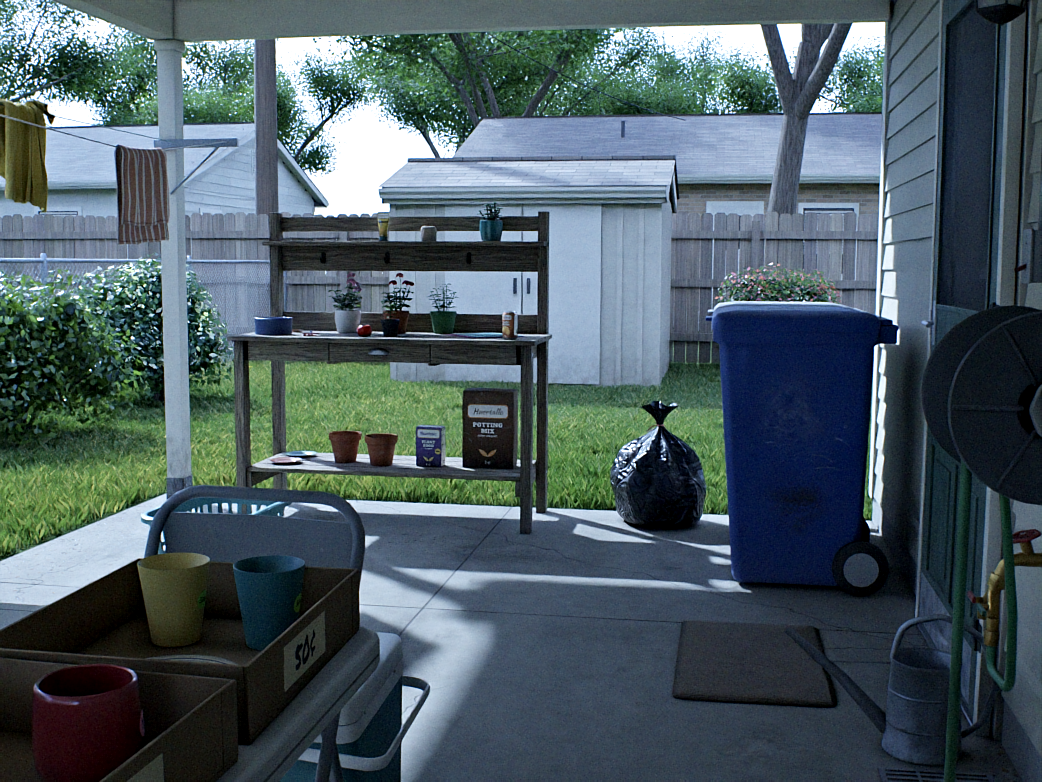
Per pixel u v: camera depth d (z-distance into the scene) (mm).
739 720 3055
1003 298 2820
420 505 5783
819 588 4318
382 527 5294
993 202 2921
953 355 2128
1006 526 2232
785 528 4271
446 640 3703
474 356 5142
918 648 2913
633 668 3452
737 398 4226
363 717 2276
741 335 4174
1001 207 2822
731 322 4171
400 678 2587
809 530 4257
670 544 4999
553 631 3801
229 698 1003
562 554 4818
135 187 4671
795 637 2913
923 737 2765
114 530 5189
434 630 3804
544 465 5591
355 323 5557
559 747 2880
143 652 1293
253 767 1017
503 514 5586
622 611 4025
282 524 2023
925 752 2765
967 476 1959
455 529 5263
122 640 1333
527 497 5159
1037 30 2725
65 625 1262
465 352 5146
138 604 1430
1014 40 2752
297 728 1117
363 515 5544
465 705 3154
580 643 3681
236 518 2042
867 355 4126
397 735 2322
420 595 4207
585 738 2936
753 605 4100
